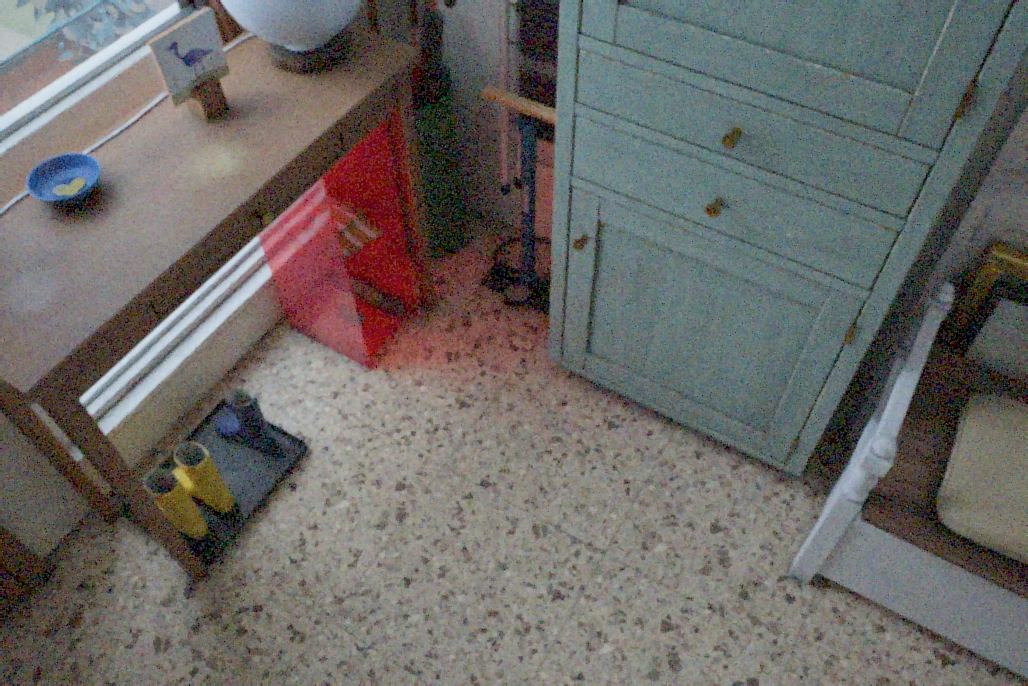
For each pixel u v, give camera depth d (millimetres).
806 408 1571
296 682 1573
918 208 1153
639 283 1582
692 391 1733
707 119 1232
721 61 1153
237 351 2010
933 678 1569
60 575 1702
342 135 1497
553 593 1673
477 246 2253
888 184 1151
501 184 2088
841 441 1880
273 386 1981
